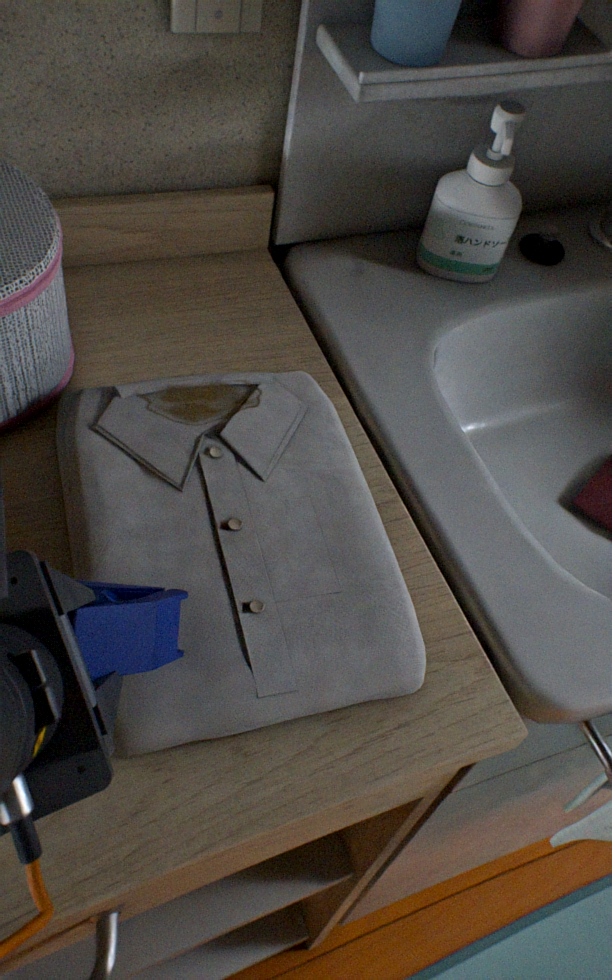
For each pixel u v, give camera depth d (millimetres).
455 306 816
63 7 614
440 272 832
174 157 729
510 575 632
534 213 932
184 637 521
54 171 701
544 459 931
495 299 832
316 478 614
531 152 863
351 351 754
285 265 821
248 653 518
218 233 787
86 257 755
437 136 801
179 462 600
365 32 677
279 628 533
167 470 595
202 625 527
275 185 790
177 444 608
